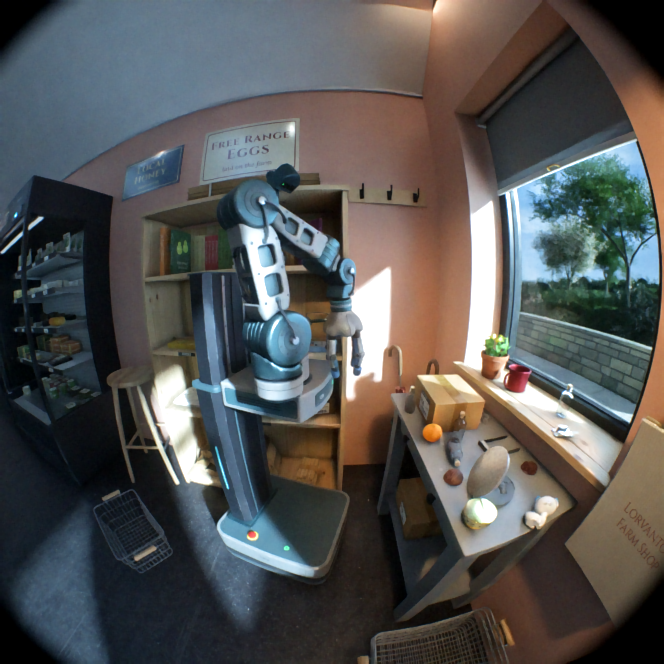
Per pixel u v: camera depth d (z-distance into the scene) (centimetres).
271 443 141.3
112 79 58.5
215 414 66.1
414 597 38.0
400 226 118.5
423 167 110.2
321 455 147.5
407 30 56.1
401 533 75.3
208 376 65.4
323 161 113.1
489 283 89.3
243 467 75.7
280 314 44.2
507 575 33.4
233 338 72.0
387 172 112.5
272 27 59.1
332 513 85.9
